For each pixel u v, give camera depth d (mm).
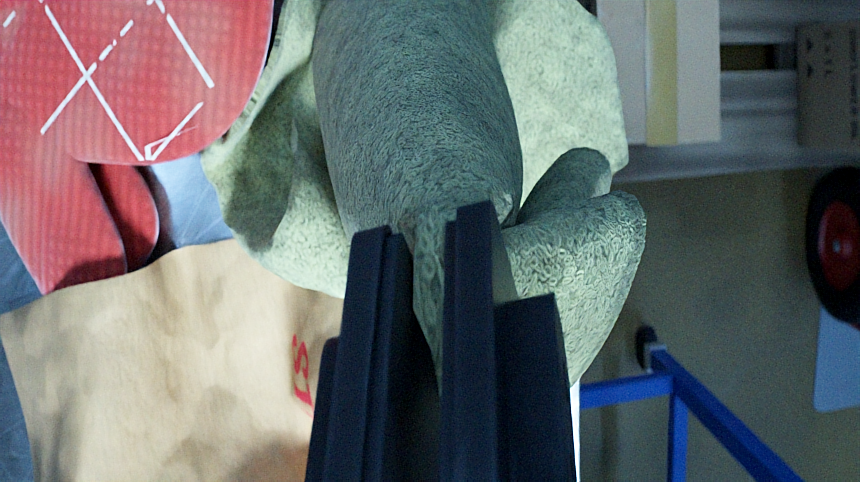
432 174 118
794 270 1292
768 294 1297
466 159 121
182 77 298
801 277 1295
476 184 115
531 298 93
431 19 202
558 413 81
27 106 296
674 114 880
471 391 77
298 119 321
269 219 322
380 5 219
